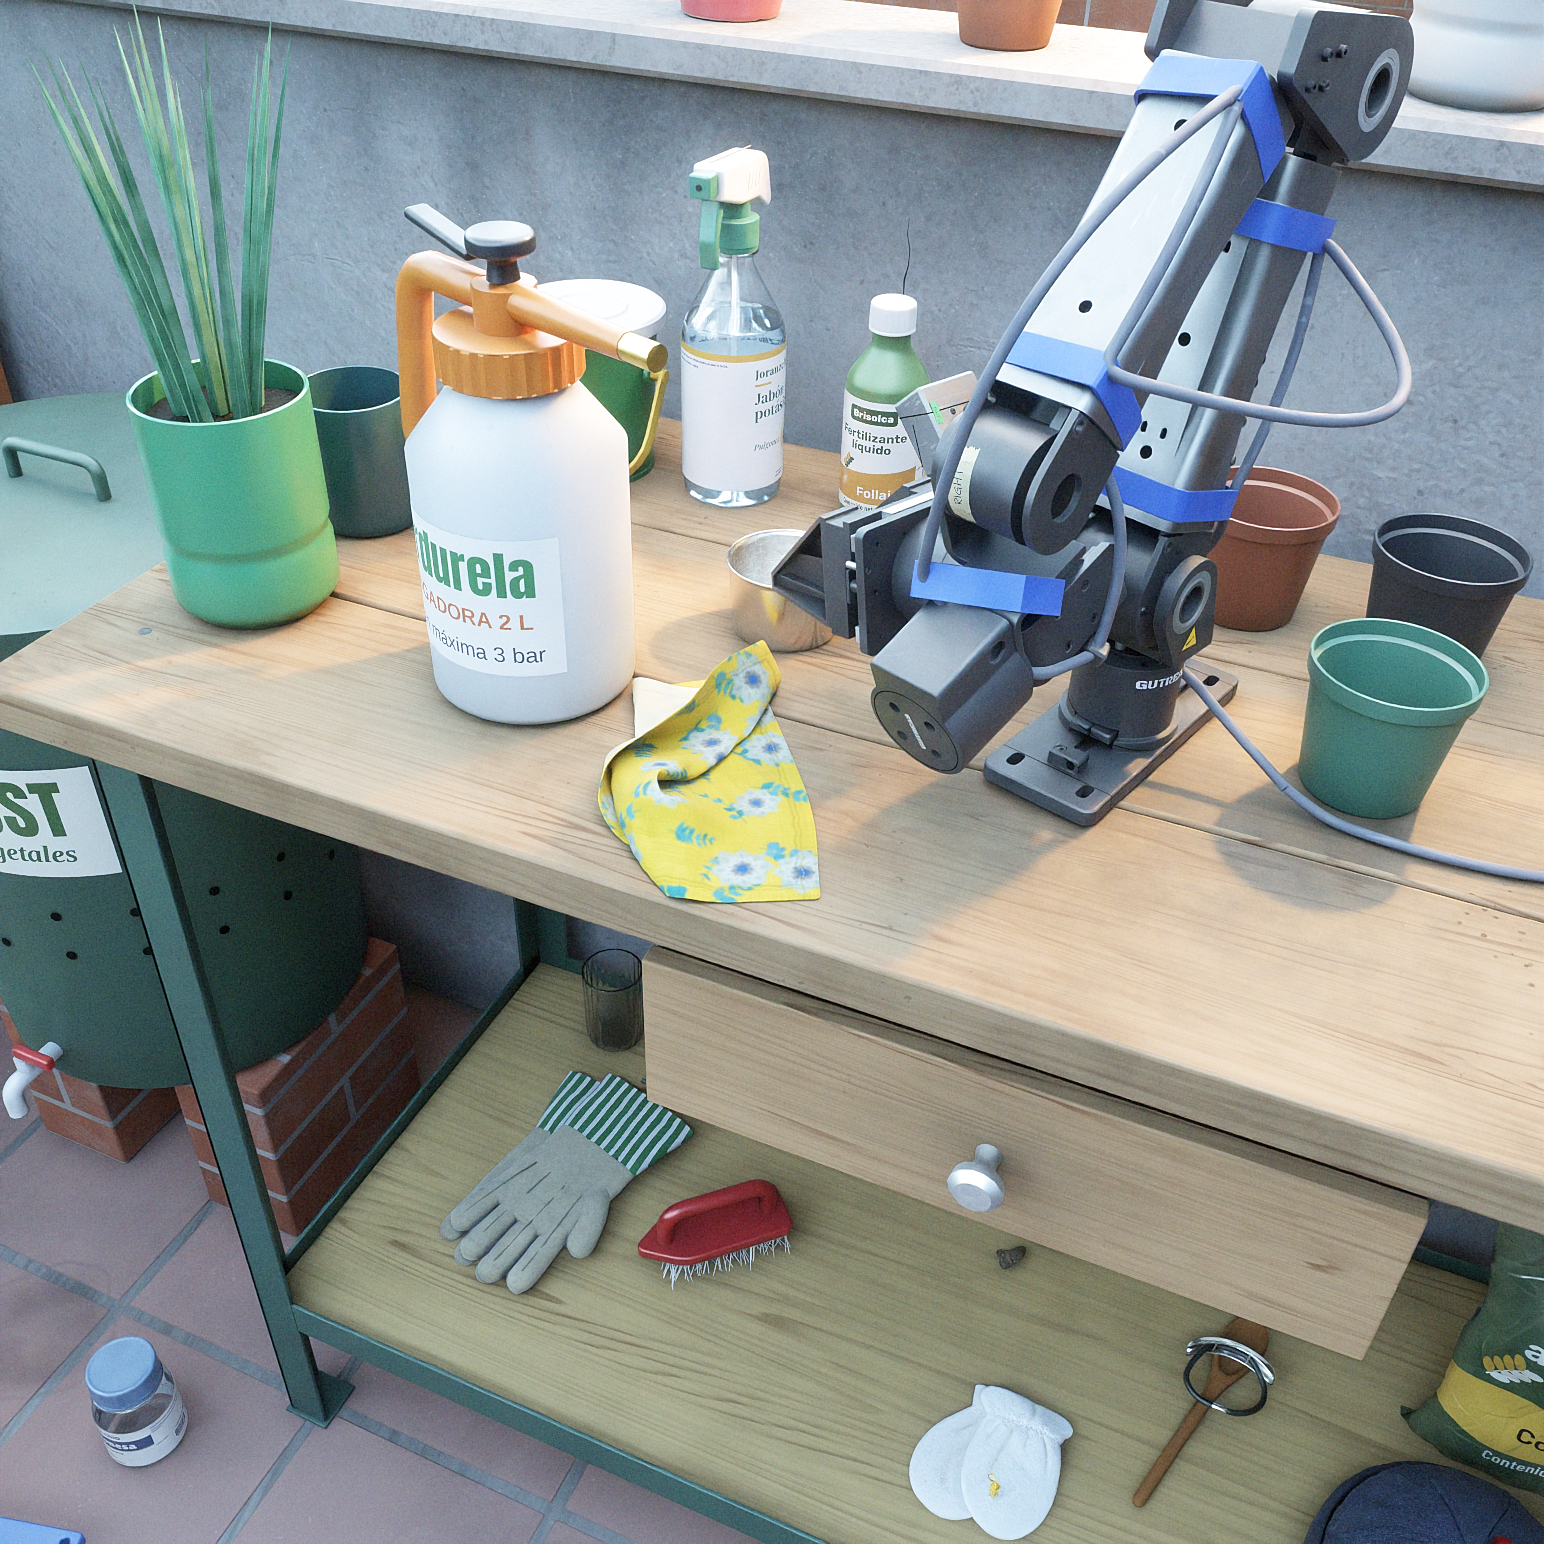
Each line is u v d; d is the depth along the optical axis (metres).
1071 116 1.026
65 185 1.450
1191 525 0.803
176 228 0.872
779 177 1.156
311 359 1.447
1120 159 0.691
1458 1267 1.424
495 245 0.777
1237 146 0.664
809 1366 1.333
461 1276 1.398
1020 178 1.084
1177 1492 1.250
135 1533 1.378
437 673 0.921
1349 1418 1.307
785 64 1.085
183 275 0.893
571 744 0.899
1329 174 0.740
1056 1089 0.794
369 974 1.635
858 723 0.923
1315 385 1.080
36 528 1.234
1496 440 1.050
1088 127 1.027
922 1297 1.393
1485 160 0.942
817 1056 0.849
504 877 0.831
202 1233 1.640
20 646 1.127
